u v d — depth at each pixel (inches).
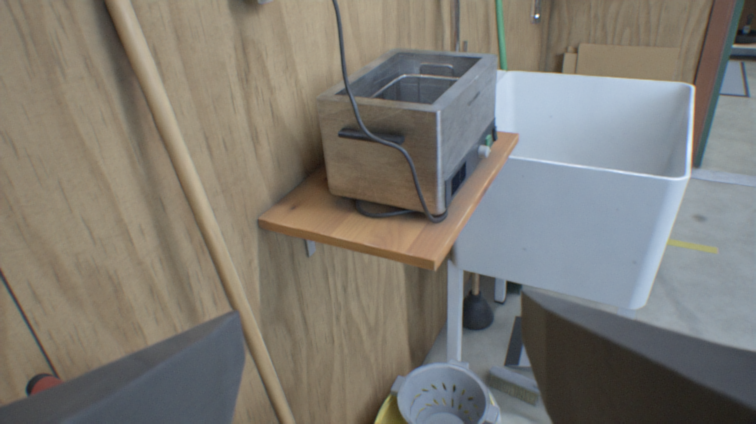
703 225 91.12
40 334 22.16
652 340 2.56
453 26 51.58
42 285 21.86
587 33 100.33
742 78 146.80
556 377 3.28
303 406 43.36
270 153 33.60
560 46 103.66
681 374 2.13
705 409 2.02
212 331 3.41
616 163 61.56
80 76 21.69
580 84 59.60
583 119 61.11
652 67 94.68
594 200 42.58
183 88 26.51
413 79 38.45
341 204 34.13
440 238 30.10
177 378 2.95
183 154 24.47
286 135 34.74
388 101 29.63
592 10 98.06
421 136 28.98
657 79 95.25
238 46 29.38
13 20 19.11
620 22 96.93
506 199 46.31
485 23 67.67
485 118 35.37
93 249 23.65
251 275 34.12
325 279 42.80
